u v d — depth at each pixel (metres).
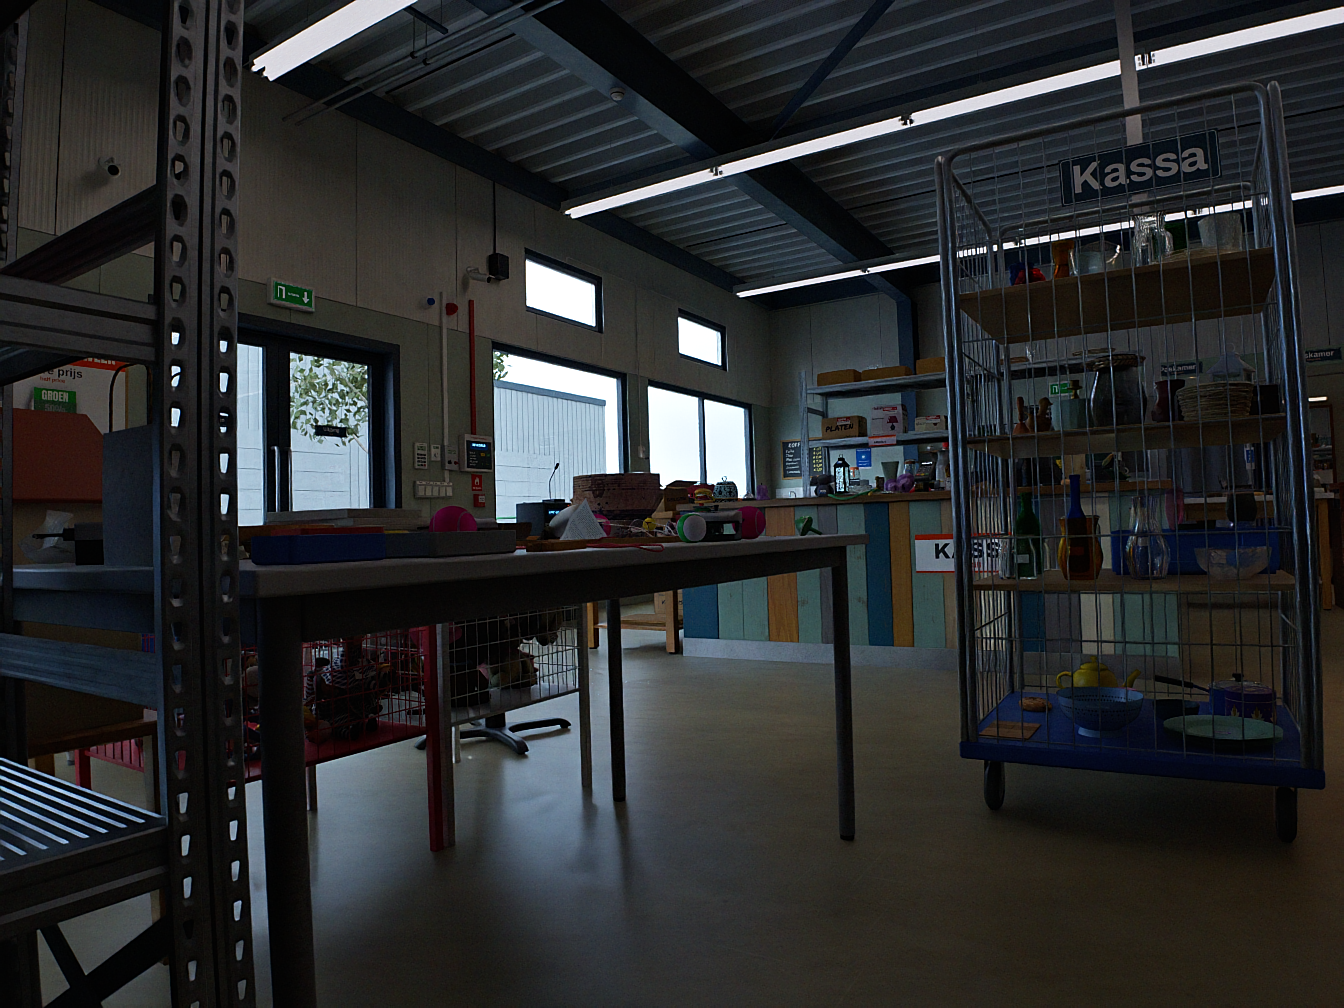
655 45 5.821
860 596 4.547
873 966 1.414
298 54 4.588
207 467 0.658
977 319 2.402
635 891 1.760
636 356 9.157
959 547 2.164
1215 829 1.941
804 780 2.509
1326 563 6.015
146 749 1.473
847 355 11.507
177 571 0.631
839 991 1.340
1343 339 8.548
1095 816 2.083
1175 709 2.176
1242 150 7.558
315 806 2.346
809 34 5.566
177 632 0.869
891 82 6.402
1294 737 2.006
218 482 0.662
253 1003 0.659
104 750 1.840
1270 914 1.499
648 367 9.351
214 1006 0.634
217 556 0.659
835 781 2.486
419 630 2.013
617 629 2.384
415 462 6.445
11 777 0.744
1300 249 8.758
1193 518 7.031
